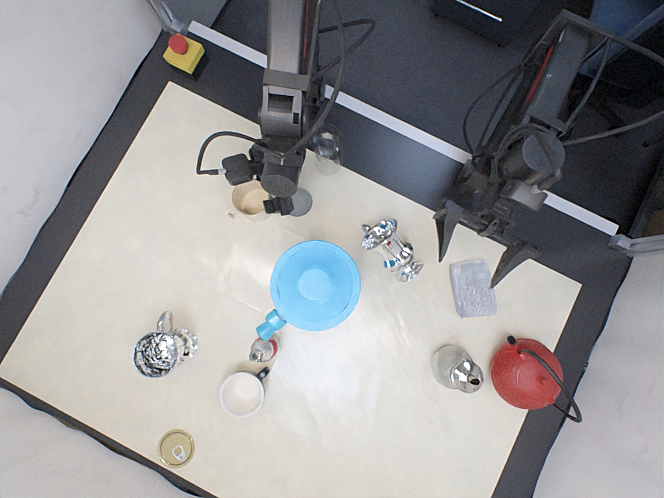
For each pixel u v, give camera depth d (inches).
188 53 31.03
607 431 25.77
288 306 20.46
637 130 66.36
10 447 24.94
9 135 25.31
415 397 29.93
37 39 23.95
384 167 32.16
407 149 32.35
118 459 28.79
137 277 30.96
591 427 27.19
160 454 29.23
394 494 29.08
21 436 26.24
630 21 48.54
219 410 29.76
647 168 65.55
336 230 31.48
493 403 29.90
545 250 31.38
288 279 20.43
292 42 18.47
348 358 30.26
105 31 28.39
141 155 32.17
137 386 29.95
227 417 29.70
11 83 23.73
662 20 36.83
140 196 31.75
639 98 47.08
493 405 29.88
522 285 31.00
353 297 20.61
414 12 68.84
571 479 26.37
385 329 30.54
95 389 29.91
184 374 30.07
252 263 31.13
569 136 62.73
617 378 27.03
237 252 31.23
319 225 31.52
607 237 31.52
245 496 29.03
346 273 20.68
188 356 28.26
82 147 31.45
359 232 31.46
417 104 66.77
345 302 20.51
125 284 30.89
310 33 23.28
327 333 30.49
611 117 62.96
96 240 31.30
